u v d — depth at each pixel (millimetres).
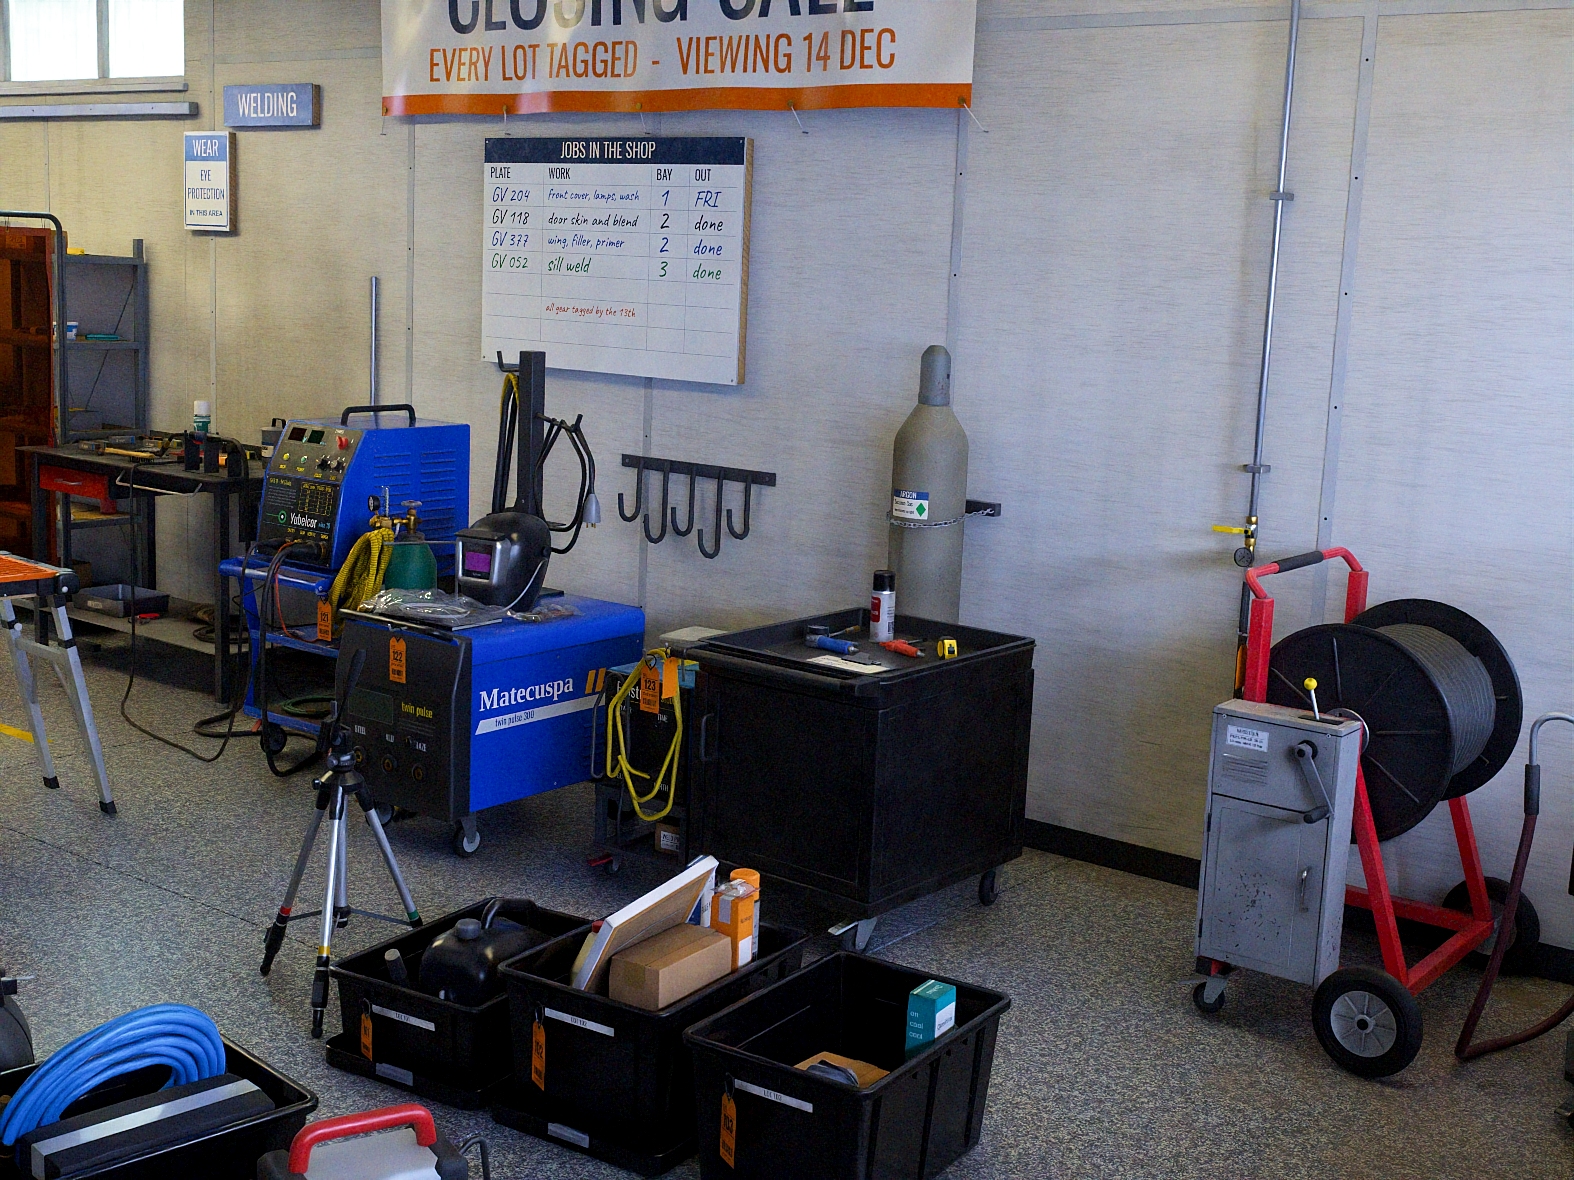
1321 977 4348
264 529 6277
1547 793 4853
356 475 6096
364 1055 4067
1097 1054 4305
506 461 6103
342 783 4320
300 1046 4166
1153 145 5324
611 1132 3736
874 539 6047
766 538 6313
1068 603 5643
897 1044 3931
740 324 6241
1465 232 4830
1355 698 4434
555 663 5606
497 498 6090
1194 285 5293
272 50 7581
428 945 4077
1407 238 4921
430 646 5361
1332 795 4271
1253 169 5154
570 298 6677
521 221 6782
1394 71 4896
